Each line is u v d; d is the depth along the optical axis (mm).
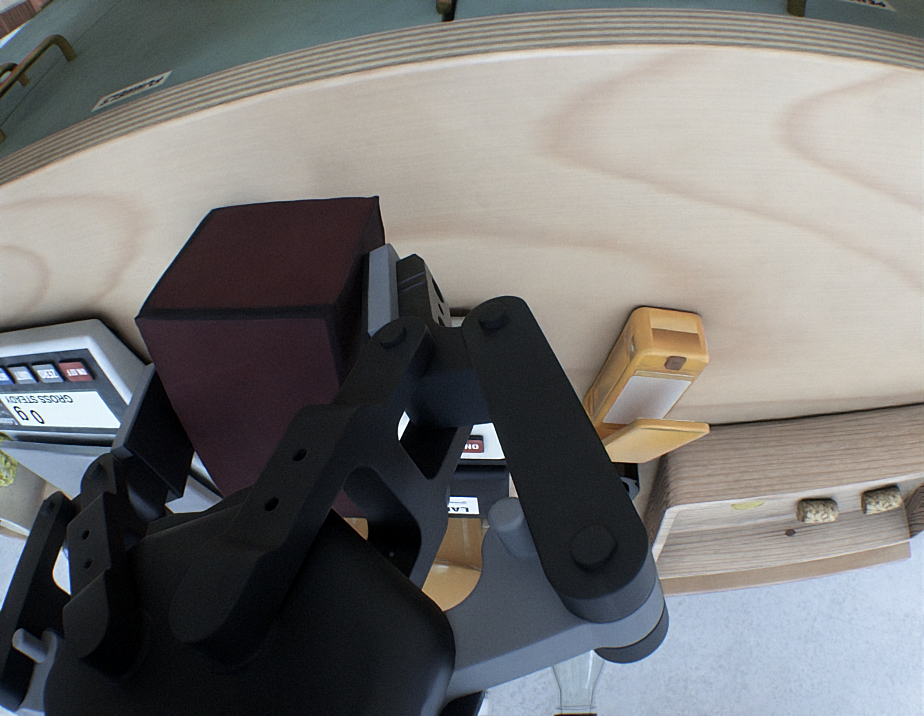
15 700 82
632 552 59
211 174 227
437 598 361
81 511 112
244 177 229
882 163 184
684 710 530
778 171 201
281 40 273
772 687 515
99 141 213
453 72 184
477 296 288
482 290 284
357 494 101
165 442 142
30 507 600
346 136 210
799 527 531
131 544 106
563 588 59
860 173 192
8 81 326
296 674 64
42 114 331
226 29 308
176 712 65
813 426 361
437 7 248
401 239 257
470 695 70
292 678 64
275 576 72
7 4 141
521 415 80
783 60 159
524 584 70
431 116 201
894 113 163
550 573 61
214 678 68
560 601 66
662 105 186
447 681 63
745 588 578
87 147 214
